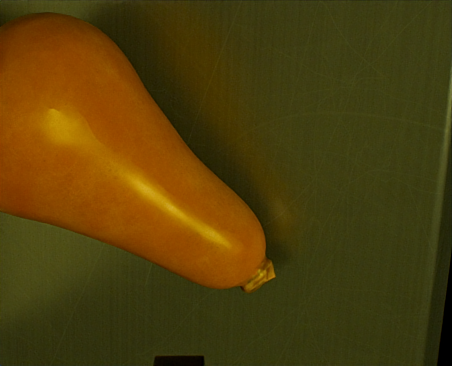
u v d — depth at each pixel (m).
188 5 0.310
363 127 0.298
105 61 0.288
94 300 0.363
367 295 0.315
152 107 0.300
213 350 0.347
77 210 0.290
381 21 0.286
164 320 0.352
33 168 0.278
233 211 0.304
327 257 0.317
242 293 0.335
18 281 0.376
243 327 0.339
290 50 0.300
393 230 0.305
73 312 0.369
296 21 0.297
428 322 0.312
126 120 0.288
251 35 0.304
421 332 0.312
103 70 0.286
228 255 0.301
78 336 0.372
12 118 0.272
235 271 0.304
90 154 0.281
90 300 0.364
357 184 0.305
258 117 0.312
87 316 0.367
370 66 0.291
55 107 0.275
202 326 0.346
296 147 0.310
